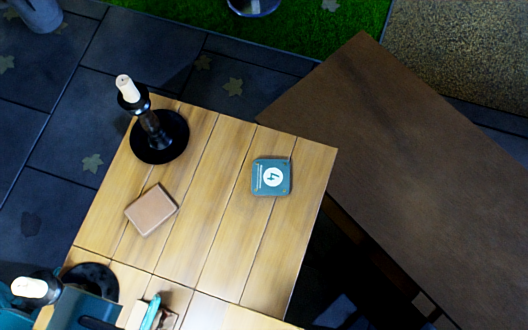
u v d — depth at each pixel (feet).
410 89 5.924
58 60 8.081
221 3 8.337
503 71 7.562
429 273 5.168
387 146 5.687
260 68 7.817
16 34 8.307
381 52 6.123
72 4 8.462
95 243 3.781
